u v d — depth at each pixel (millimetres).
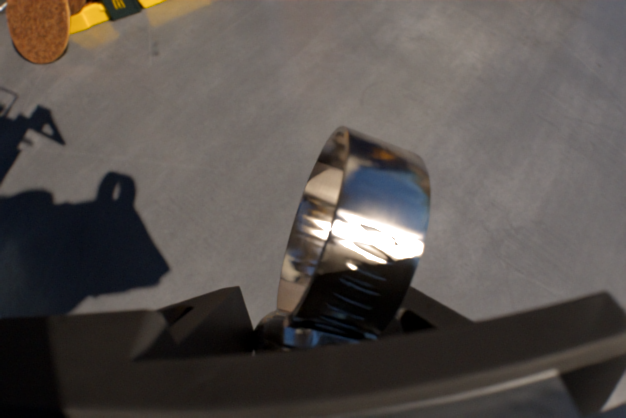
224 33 403
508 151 314
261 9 416
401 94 347
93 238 313
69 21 383
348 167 62
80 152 354
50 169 350
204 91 368
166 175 332
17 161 361
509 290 267
